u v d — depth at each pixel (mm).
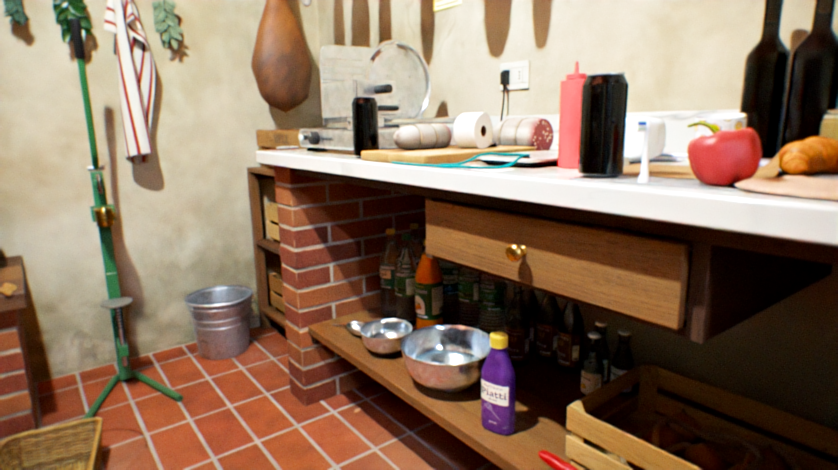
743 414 1075
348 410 1846
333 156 1433
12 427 1621
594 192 743
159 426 1778
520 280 952
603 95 752
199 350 2288
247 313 2306
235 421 1795
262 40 2180
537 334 1523
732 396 1086
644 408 1226
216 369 2175
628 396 1330
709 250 698
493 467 1532
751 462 985
